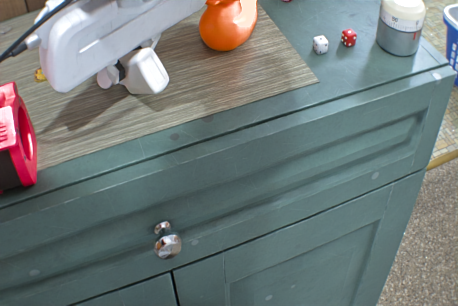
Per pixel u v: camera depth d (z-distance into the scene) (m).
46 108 0.519
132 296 0.564
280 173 0.535
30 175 0.423
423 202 1.496
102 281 0.524
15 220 0.418
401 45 0.556
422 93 0.546
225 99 0.516
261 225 0.577
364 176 0.603
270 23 0.622
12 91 0.415
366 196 0.636
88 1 0.383
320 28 0.614
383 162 0.606
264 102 0.513
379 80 0.536
